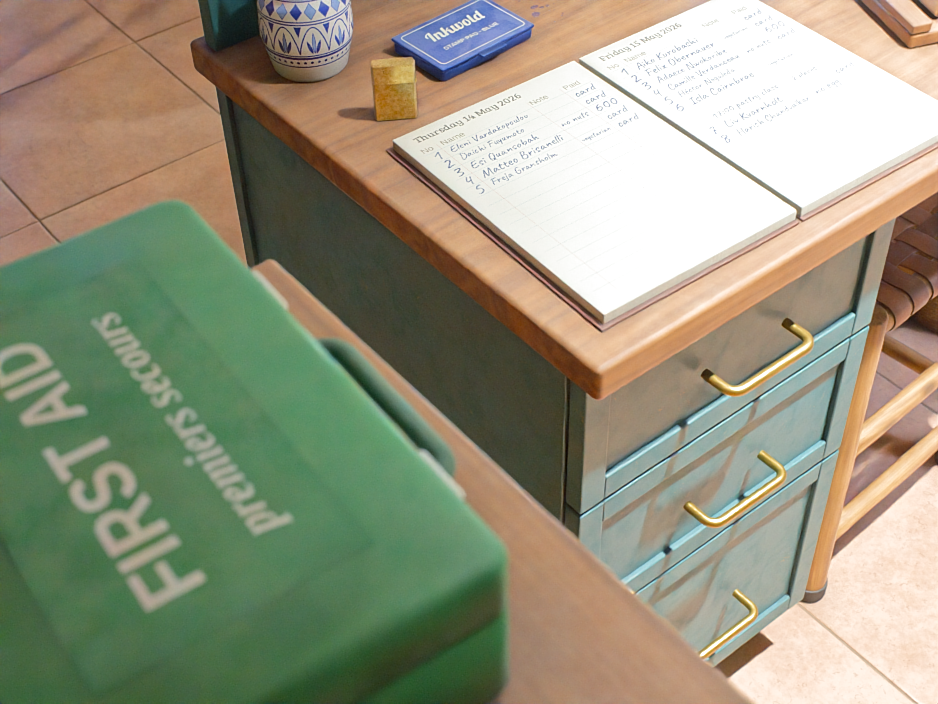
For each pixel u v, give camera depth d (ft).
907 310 4.930
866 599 5.840
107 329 1.927
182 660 1.538
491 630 1.698
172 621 1.574
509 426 3.958
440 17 4.407
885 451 6.431
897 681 5.553
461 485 2.091
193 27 9.252
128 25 9.287
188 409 1.813
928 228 5.208
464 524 1.667
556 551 1.998
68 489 1.719
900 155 3.854
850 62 4.185
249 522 1.675
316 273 4.596
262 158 4.517
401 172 3.909
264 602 1.590
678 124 3.975
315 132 4.058
